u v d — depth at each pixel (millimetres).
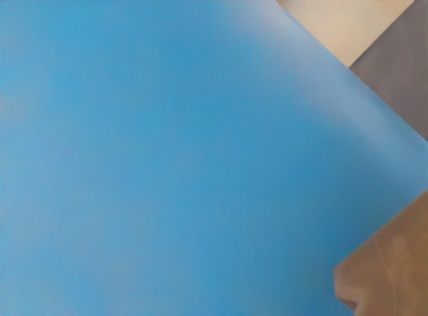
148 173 96
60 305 91
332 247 91
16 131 100
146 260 91
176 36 104
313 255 90
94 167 96
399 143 101
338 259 90
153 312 89
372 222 92
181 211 93
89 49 103
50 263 93
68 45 104
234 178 95
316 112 100
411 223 74
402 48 260
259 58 104
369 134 100
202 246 91
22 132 100
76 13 106
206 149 96
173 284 90
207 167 95
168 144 97
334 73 107
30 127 100
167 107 99
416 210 74
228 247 91
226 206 93
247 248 91
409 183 96
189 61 102
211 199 94
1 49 104
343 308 88
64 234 94
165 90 100
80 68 102
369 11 280
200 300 89
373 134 100
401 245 73
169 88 100
